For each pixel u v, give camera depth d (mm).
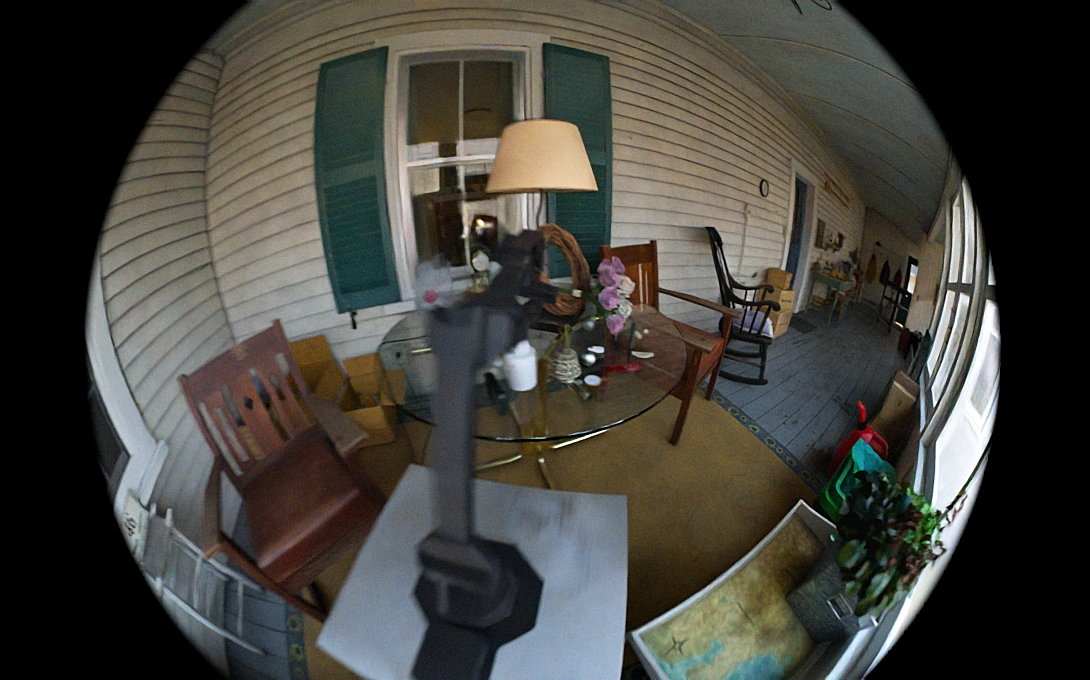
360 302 1392
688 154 1655
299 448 862
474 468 285
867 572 128
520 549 417
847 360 2058
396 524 439
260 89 505
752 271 2483
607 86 1226
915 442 464
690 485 1188
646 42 1109
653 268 1750
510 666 229
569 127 679
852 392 1580
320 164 956
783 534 499
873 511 209
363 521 697
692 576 785
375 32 661
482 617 255
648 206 1768
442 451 272
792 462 1162
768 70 1071
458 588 287
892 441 771
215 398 590
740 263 2353
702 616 380
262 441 754
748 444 1354
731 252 2242
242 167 735
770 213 2220
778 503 970
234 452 631
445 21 772
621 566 378
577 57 1078
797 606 280
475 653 218
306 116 799
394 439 1475
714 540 906
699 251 2102
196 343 744
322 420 751
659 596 741
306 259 1197
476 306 355
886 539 136
